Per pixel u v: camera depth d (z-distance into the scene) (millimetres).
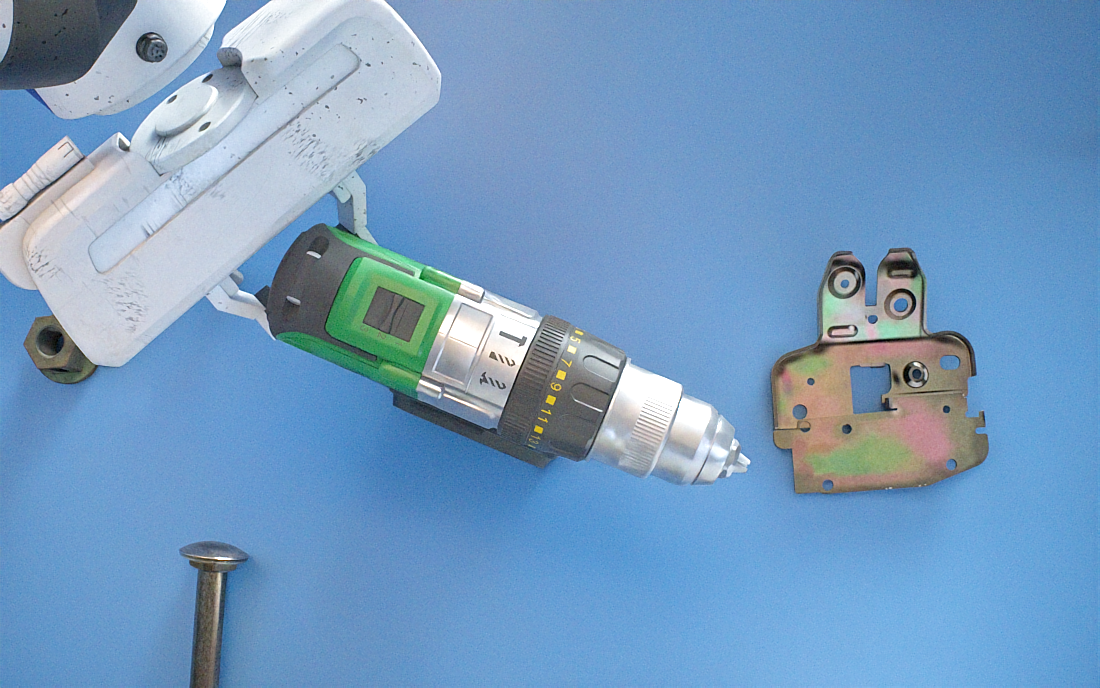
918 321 730
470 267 747
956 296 742
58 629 721
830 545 724
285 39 495
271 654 719
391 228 751
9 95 766
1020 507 725
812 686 713
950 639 715
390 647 719
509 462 732
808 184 752
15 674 718
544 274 746
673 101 760
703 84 761
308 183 534
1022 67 761
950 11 766
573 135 757
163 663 718
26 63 323
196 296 526
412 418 736
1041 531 723
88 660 719
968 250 746
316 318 520
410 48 530
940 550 722
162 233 507
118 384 740
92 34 324
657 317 742
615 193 752
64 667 718
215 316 745
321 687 716
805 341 740
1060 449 729
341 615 721
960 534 723
